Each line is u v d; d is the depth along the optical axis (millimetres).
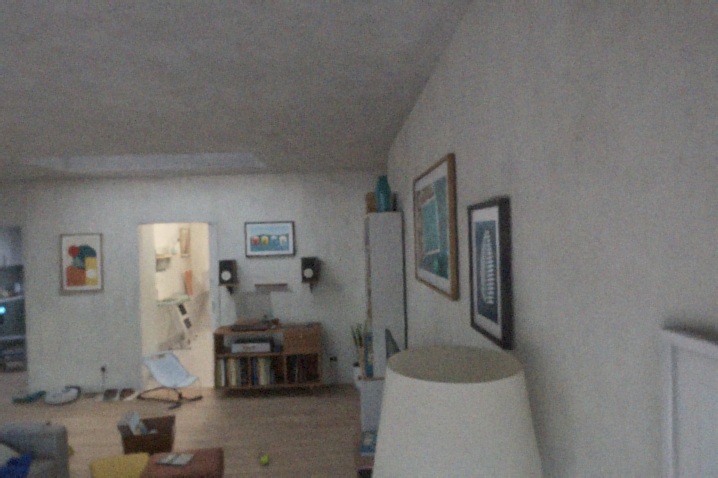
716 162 551
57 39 1707
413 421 882
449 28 1730
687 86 594
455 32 1761
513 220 1226
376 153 4394
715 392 530
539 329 1079
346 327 5565
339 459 3651
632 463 732
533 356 1118
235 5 1509
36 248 5401
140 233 5512
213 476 2820
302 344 5085
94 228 5433
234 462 3643
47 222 5408
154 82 2223
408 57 2008
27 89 2249
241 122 3058
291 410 4719
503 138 1282
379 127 3323
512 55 1195
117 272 5444
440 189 1997
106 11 1514
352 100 2633
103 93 2359
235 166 4999
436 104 2145
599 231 815
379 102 2689
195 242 8858
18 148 3632
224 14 1568
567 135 919
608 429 800
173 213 5475
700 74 571
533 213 1096
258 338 5386
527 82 1106
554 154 979
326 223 5557
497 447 845
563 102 931
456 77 1768
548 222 1017
